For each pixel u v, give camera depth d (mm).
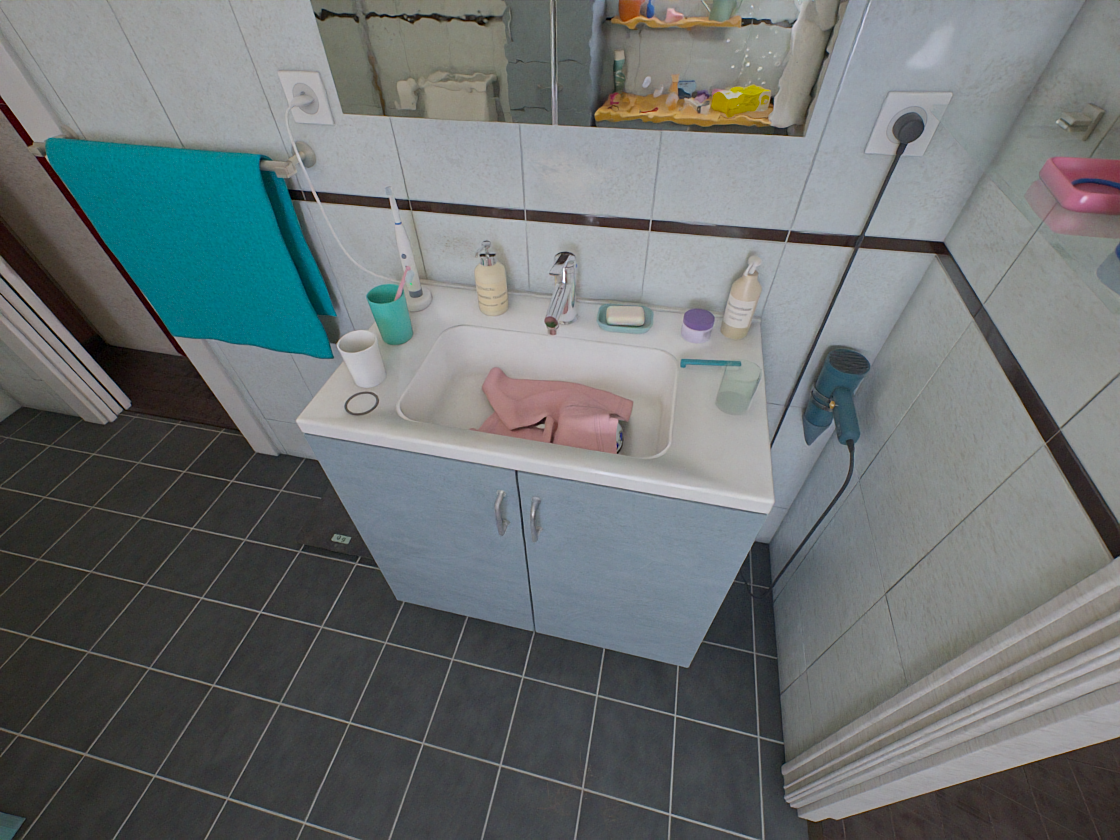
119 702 1342
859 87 751
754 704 1300
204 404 2122
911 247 891
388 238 1125
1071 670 508
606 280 1074
